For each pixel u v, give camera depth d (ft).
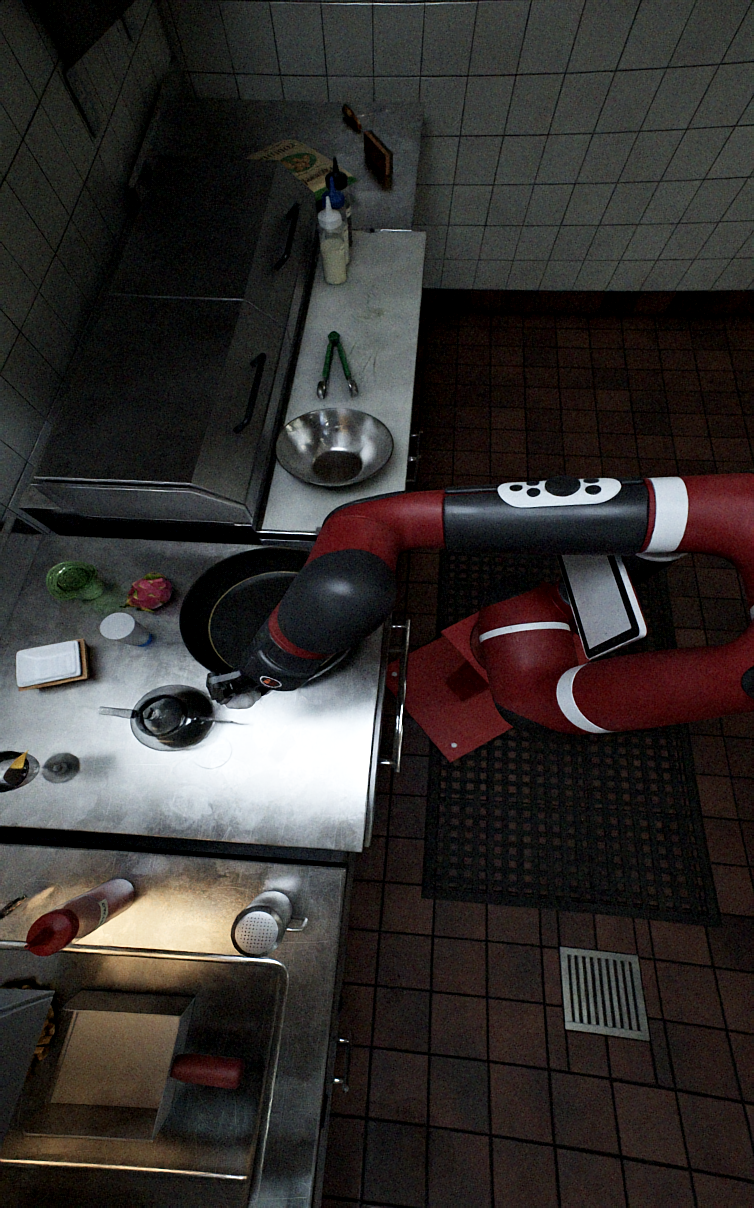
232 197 4.196
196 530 3.691
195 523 3.576
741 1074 4.727
